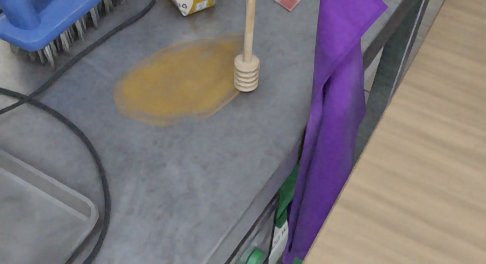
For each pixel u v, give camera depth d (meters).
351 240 0.360
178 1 0.504
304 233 0.535
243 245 0.474
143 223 0.390
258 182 0.413
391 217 0.371
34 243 0.377
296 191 0.497
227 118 0.448
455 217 0.372
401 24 0.829
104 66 0.478
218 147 0.431
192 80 0.470
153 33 0.504
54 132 0.435
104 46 0.493
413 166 0.395
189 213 0.396
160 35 0.503
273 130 0.442
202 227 0.390
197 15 0.520
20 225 0.384
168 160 0.422
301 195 0.535
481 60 0.460
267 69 0.481
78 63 0.480
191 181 0.412
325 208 0.502
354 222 0.368
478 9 0.498
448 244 0.360
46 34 0.450
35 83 0.465
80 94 0.459
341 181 0.488
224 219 0.394
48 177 0.387
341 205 0.375
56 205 0.394
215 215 0.396
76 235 0.362
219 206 0.400
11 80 0.466
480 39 0.475
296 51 0.495
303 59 0.489
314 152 0.484
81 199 0.378
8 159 0.397
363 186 0.384
